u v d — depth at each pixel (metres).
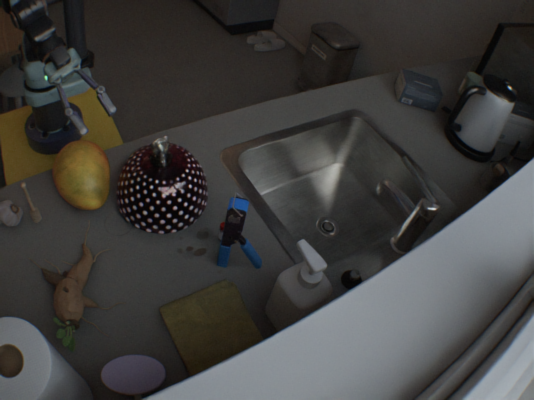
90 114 1.088
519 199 0.601
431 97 1.153
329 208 1.091
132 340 0.624
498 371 0.308
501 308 0.457
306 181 1.140
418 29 2.048
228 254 0.706
